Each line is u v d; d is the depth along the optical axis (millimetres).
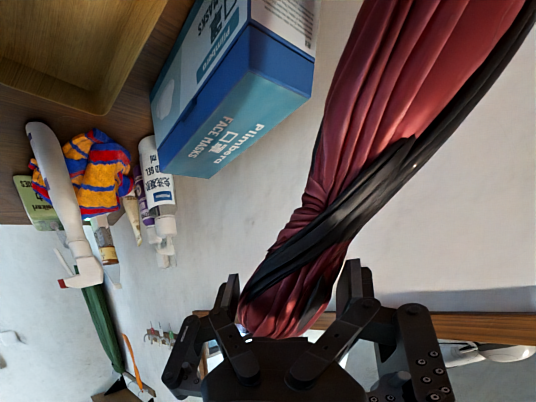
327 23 217
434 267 223
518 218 177
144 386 1271
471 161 184
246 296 153
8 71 211
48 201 405
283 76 196
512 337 192
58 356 1512
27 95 253
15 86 218
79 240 370
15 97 254
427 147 87
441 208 205
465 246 203
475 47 71
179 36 215
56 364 1523
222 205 394
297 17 184
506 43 72
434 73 75
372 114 85
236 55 181
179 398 143
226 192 377
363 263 267
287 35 185
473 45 71
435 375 85
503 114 166
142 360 1147
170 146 280
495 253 192
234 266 426
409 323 97
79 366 1619
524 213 174
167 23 206
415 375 87
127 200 494
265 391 106
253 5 164
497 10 67
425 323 95
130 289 898
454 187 195
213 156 295
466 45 71
